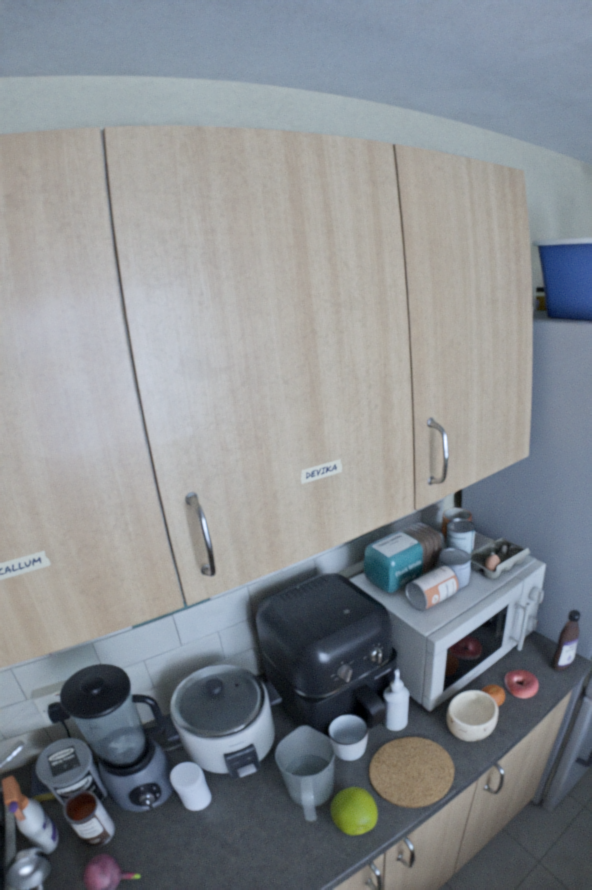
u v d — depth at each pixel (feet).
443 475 3.014
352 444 2.723
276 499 2.530
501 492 4.309
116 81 2.472
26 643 1.957
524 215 3.174
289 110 3.113
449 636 3.176
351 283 2.492
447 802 2.622
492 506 4.445
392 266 2.612
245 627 3.855
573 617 3.334
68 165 1.660
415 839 2.800
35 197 1.627
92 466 1.990
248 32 2.192
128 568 2.170
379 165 2.425
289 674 3.159
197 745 2.828
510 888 3.728
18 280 1.672
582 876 3.680
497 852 4.114
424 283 2.765
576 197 5.282
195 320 2.099
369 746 3.144
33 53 1.983
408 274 2.685
